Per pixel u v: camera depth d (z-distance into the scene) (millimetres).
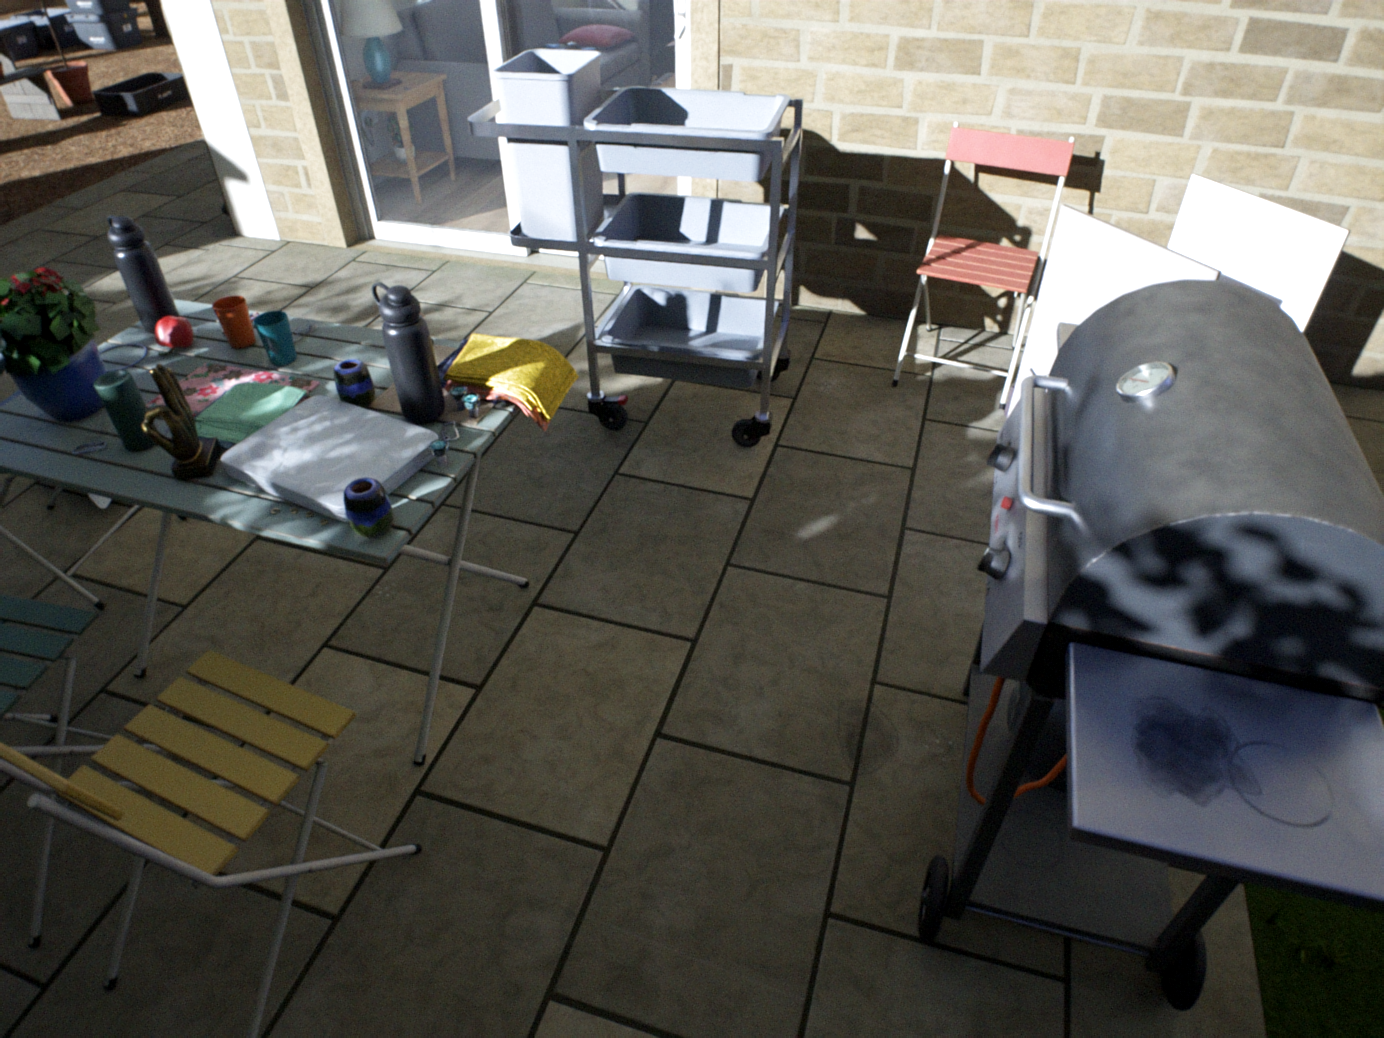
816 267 3584
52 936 1642
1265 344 1215
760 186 3445
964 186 3207
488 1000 1564
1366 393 3155
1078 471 1195
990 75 2951
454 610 2334
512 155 2536
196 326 2084
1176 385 1161
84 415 1767
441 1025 1530
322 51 3758
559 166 2524
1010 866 1631
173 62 7765
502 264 4067
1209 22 2658
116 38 8239
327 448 1616
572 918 1685
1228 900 1687
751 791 1901
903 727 2028
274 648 2231
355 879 1745
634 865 1769
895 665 2175
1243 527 943
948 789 1898
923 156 3187
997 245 3060
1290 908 1669
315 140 3920
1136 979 1575
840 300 3644
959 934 1650
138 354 1981
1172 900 1691
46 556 2510
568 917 1686
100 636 2264
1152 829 898
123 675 2161
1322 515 918
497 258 4119
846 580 2411
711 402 3123
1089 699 1031
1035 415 1493
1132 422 1156
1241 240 2535
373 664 2189
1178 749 974
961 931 1655
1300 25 2585
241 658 2205
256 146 4044
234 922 1674
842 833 1823
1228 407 1088
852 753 1974
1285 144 2796
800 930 1661
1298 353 1230
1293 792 927
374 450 1610
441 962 1618
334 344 2001
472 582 2417
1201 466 1015
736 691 2117
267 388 1798
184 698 1531
